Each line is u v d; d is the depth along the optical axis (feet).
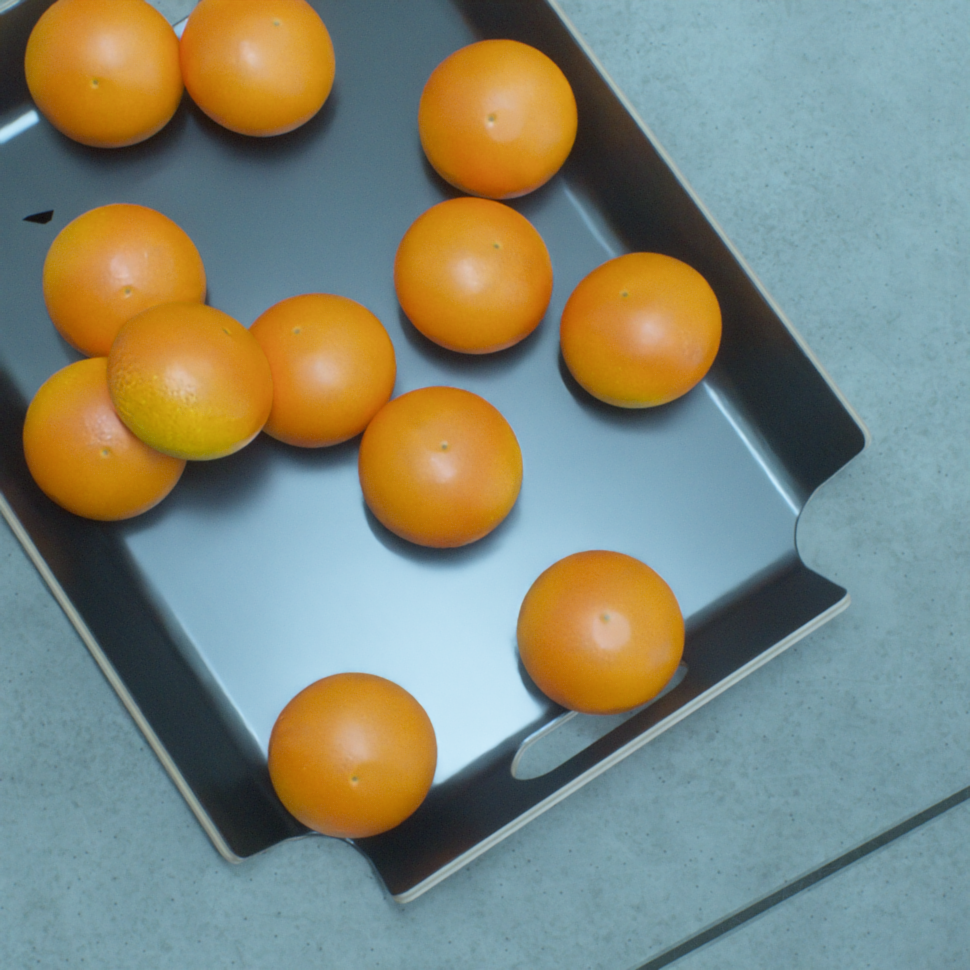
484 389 3.265
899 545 3.241
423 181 3.336
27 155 3.336
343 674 3.022
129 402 2.917
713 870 3.134
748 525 3.226
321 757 2.947
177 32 3.382
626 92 3.392
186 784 2.982
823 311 3.319
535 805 2.981
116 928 3.105
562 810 3.150
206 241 3.310
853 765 3.169
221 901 3.115
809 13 3.425
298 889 3.120
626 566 3.030
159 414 2.900
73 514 3.176
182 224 3.316
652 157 3.200
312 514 3.220
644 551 3.215
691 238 3.204
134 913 3.110
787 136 3.379
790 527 3.226
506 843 3.138
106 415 3.035
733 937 3.114
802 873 3.136
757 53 3.409
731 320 3.207
